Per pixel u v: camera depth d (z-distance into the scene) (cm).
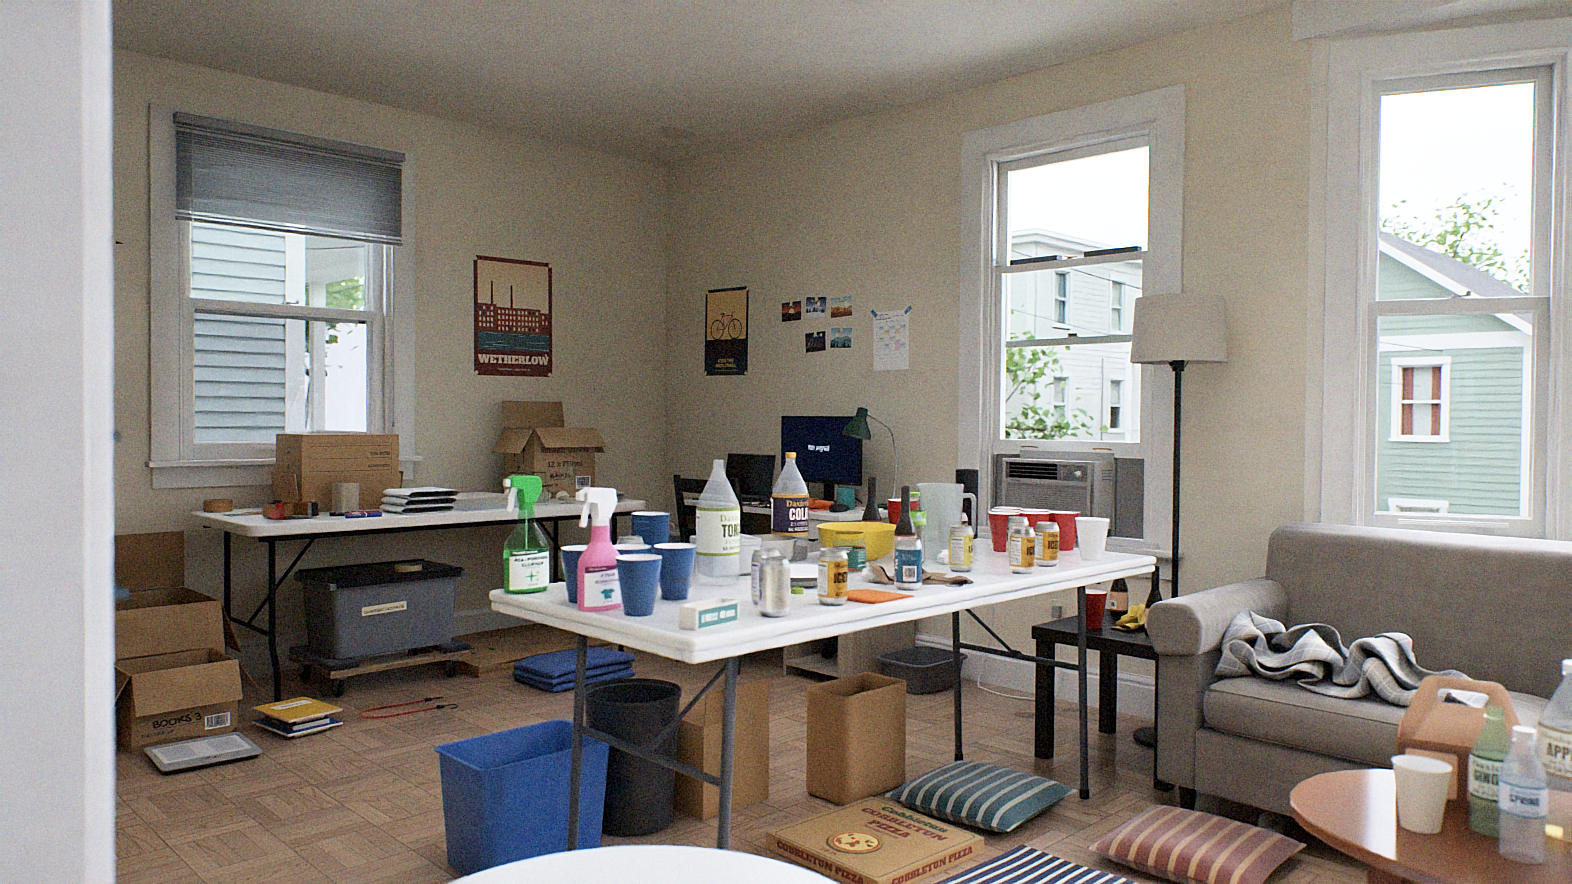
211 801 318.8
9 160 90.5
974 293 471.8
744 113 519.7
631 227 612.7
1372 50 364.1
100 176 95.5
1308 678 292.7
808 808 317.2
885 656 465.8
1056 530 301.5
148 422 443.9
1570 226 345.0
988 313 469.2
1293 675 306.8
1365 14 358.3
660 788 297.5
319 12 393.1
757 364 574.8
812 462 515.0
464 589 544.6
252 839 290.8
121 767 348.5
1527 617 301.7
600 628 222.5
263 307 477.1
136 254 439.7
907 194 500.8
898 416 505.6
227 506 446.9
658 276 626.9
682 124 540.2
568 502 509.6
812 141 544.5
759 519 558.4
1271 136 382.4
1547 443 351.1
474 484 547.4
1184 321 369.4
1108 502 430.7
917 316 497.1
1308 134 373.4
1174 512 385.0
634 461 617.4
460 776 266.7
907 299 501.2
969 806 300.8
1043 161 457.0
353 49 432.8
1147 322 377.1
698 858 183.7
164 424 446.3
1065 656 443.0
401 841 290.2
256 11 392.6
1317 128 372.1
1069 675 439.7
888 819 297.1
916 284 497.3
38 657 92.6
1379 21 356.1
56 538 93.3
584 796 279.3
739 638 207.7
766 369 569.9
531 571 249.4
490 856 261.5
